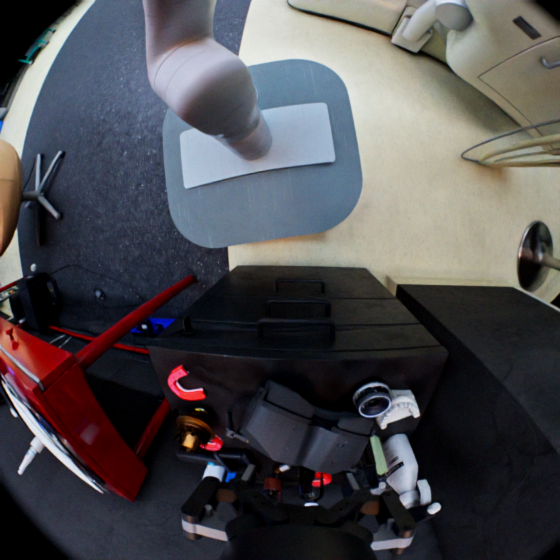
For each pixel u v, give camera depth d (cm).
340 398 31.5
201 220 49.4
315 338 34.5
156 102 60.6
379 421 30.5
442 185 73.7
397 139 68.8
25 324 76.9
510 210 75.1
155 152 68.4
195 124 19.7
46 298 82.0
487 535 11.0
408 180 73.7
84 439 21.2
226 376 30.2
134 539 15.6
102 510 18.5
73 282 84.7
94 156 65.2
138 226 77.6
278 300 40.9
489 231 78.7
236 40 52.8
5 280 82.7
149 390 70.3
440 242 80.7
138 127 63.7
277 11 46.7
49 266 81.2
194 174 45.0
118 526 16.7
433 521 27.1
